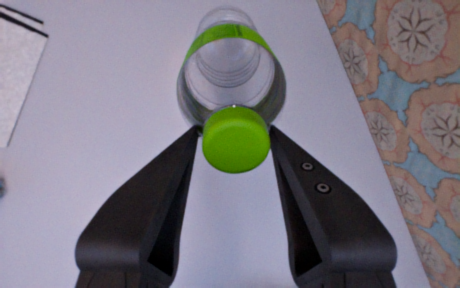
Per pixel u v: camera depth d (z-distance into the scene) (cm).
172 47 32.0
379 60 26.7
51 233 33.9
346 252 6.6
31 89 31.6
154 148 33.3
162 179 9.0
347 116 34.2
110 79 32.0
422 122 25.0
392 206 36.1
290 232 10.5
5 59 30.6
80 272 6.9
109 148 33.0
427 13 19.4
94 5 30.9
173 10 31.4
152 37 31.7
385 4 22.7
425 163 27.3
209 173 34.1
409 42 22.2
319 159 34.7
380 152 34.7
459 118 21.0
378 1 23.3
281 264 36.3
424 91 23.1
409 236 36.8
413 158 28.8
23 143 32.3
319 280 7.6
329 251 6.6
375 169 35.3
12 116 31.5
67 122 32.3
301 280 9.5
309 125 34.1
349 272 6.9
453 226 27.5
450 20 18.0
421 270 37.6
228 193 34.6
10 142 32.2
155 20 31.5
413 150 28.2
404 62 23.7
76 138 32.6
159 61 32.1
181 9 31.5
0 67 30.7
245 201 34.9
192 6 31.5
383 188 35.7
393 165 33.2
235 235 35.4
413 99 24.8
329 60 33.2
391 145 31.6
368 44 27.2
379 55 26.4
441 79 20.9
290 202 10.9
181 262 35.4
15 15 30.3
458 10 17.2
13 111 31.4
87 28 31.1
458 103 20.4
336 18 30.2
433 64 21.0
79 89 31.9
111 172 33.4
